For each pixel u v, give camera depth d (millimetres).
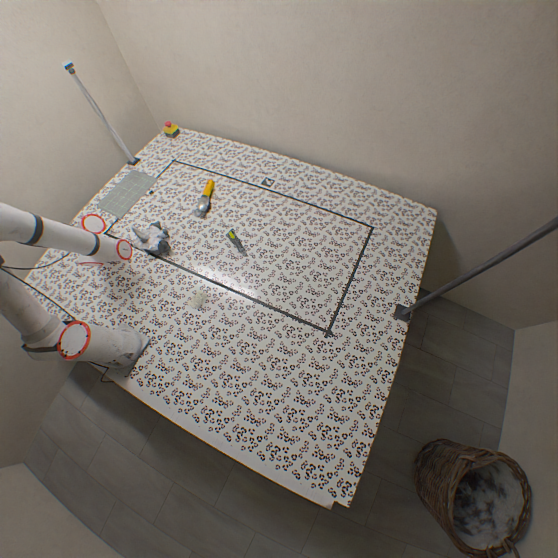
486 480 1118
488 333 1573
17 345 1037
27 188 835
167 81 999
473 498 1139
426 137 784
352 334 789
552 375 1146
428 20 470
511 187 777
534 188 729
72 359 541
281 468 641
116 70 931
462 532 949
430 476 1084
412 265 892
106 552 1020
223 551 1104
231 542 1124
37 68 617
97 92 913
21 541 781
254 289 849
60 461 1233
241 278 865
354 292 847
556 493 819
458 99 624
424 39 521
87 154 1032
